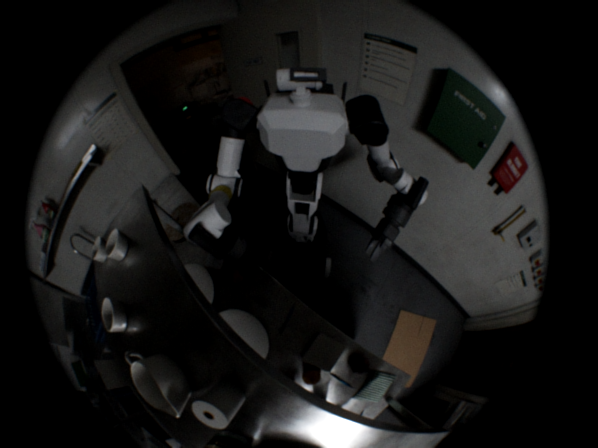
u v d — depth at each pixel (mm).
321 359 431
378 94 557
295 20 238
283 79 248
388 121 664
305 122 343
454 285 971
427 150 596
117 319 150
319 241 1453
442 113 308
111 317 162
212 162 2417
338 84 664
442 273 1069
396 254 1488
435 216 844
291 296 586
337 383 405
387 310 1248
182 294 206
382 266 1452
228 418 76
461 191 539
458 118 248
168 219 522
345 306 1327
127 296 202
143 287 211
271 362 472
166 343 167
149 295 204
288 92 367
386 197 1146
